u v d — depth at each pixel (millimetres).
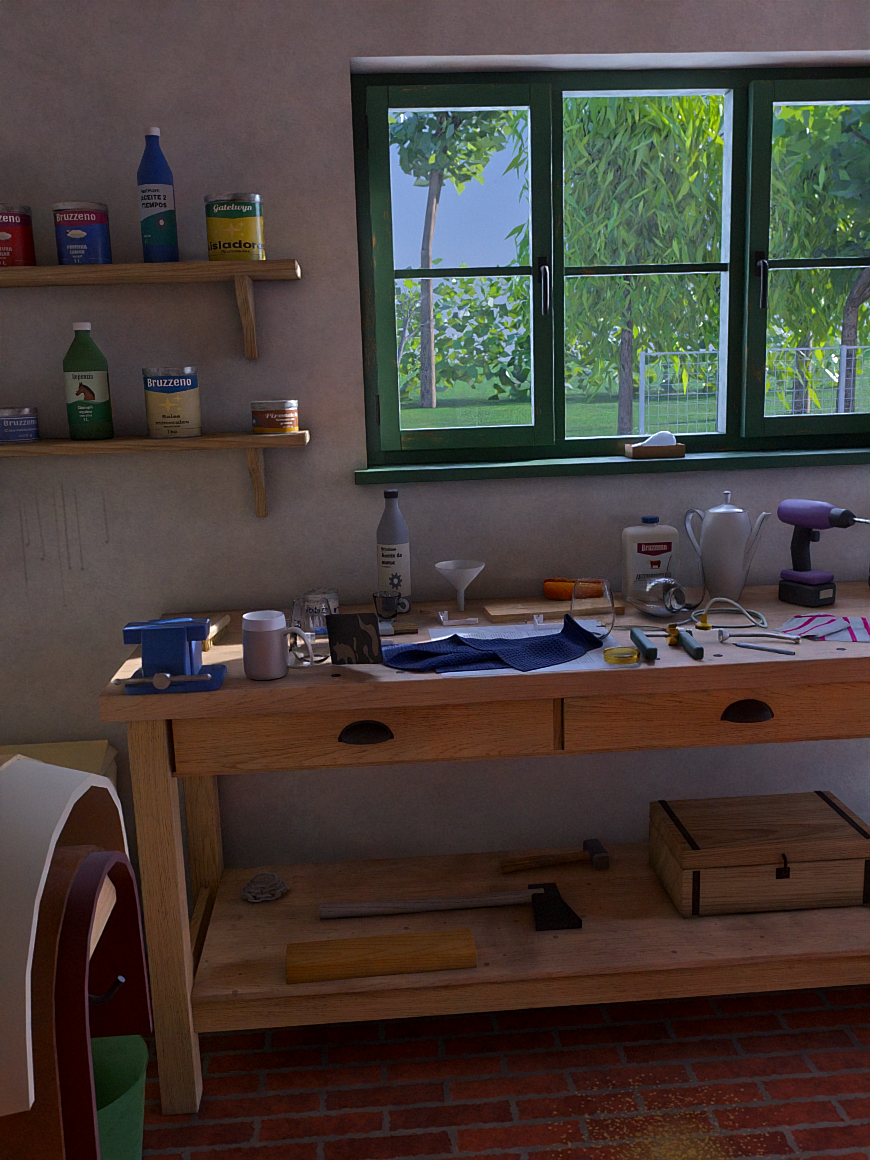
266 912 2351
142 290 2347
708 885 2253
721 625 2184
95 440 2265
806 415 2608
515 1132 1995
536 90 2417
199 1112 2077
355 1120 2041
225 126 2295
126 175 2300
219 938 2249
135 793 1941
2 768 1248
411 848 2649
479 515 2500
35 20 2228
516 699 1914
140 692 1854
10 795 1182
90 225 2175
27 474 2405
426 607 2459
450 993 2091
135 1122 1819
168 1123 2050
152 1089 2149
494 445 2565
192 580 2479
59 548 2442
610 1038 2263
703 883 2251
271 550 2479
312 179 2329
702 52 2339
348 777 2601
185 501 2443
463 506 2493
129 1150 1812
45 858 1109
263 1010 2069
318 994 2071
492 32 2299
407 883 2462
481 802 2639
